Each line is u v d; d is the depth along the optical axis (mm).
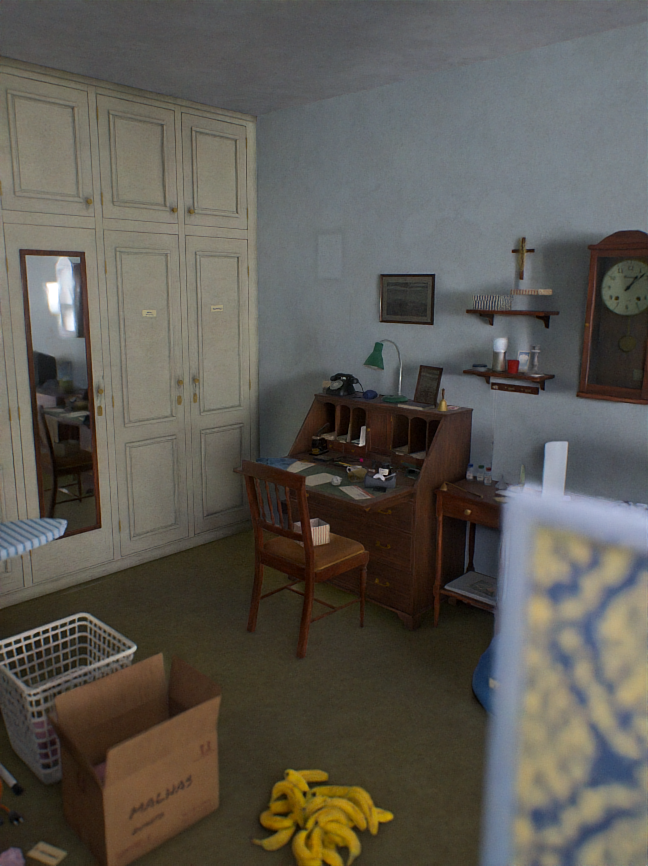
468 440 3675
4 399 3572
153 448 4268
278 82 3732
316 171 4186
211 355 4487
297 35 3028
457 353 3683
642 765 627
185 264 4249
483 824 2274
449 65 3422
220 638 3456
